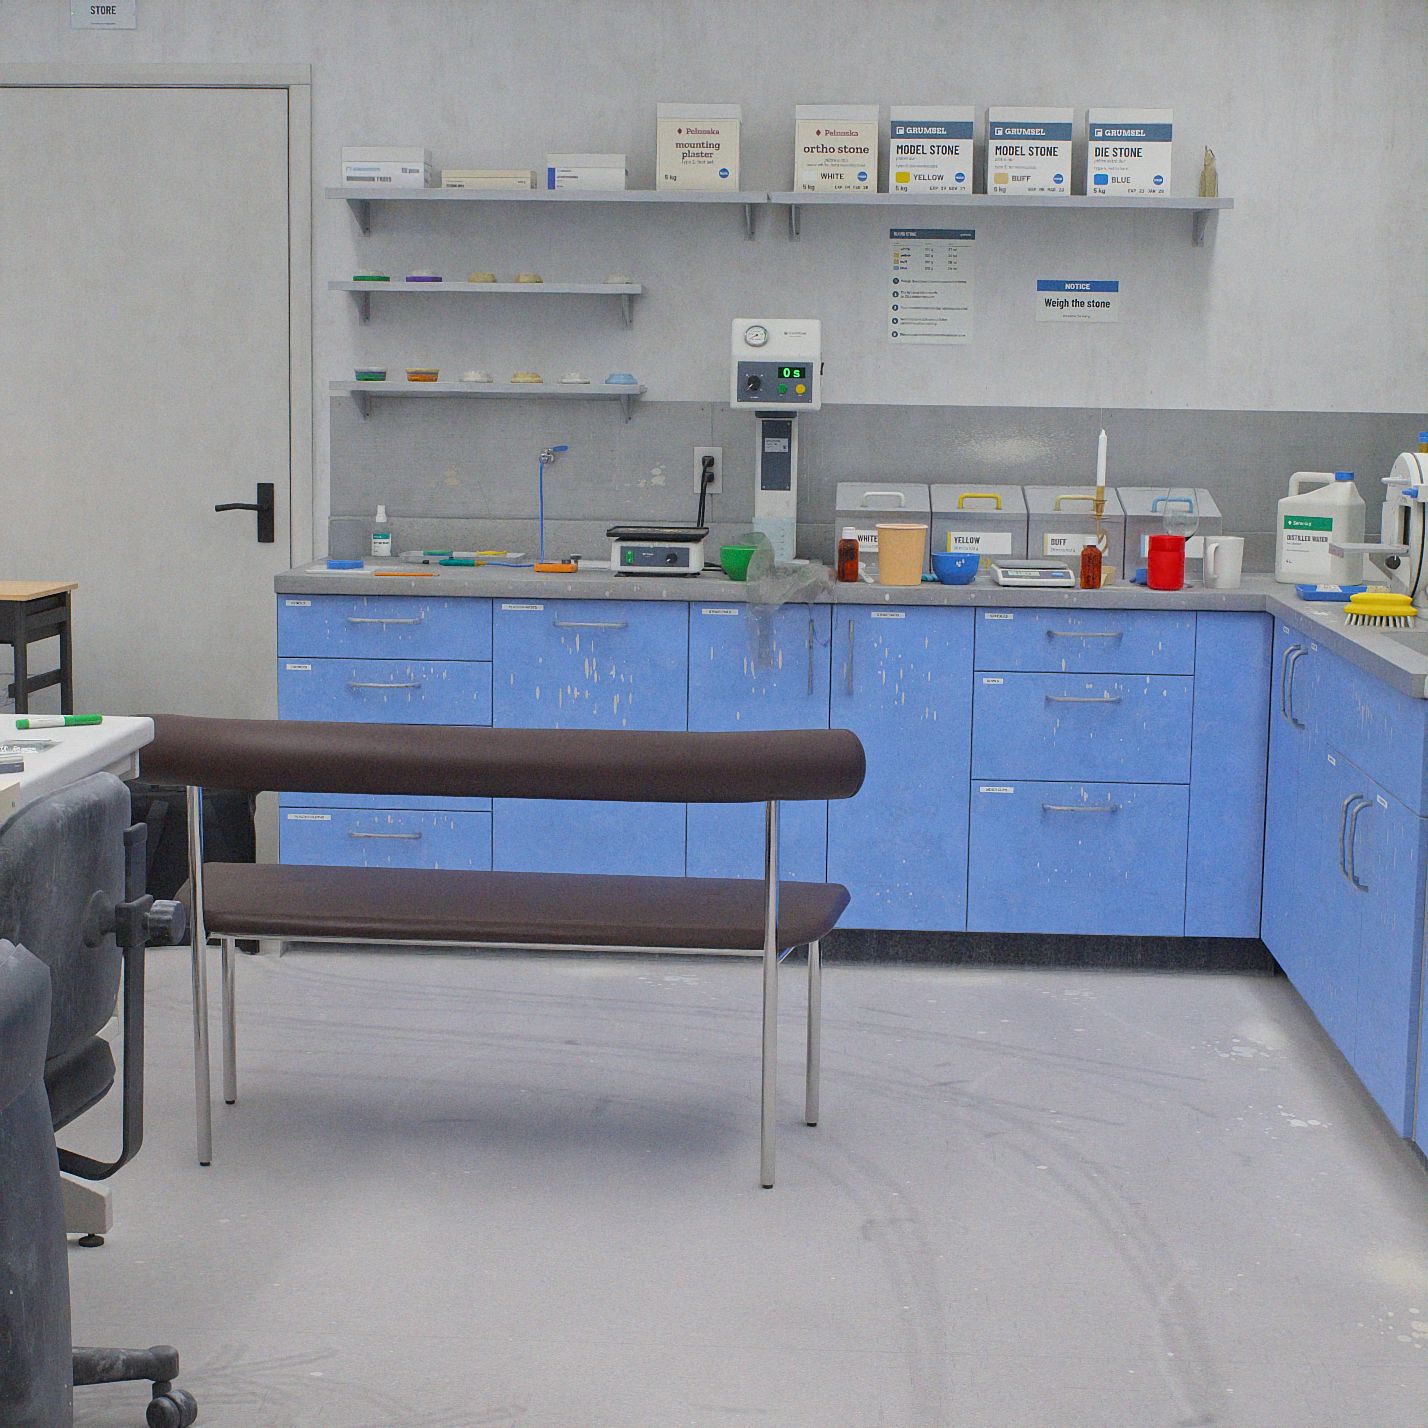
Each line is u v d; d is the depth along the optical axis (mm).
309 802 6078
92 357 6595
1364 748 4842
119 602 6676
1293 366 6443
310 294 6530
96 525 6652
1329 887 5163
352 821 6079
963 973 6077
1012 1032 5540
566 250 6496
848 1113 4921
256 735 4325
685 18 6405
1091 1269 4080
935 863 6022
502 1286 3969
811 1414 3498
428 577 5984
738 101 6426
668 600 5990
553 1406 3512
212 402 6595
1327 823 5200
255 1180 4464
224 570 6651
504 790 4303
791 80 6412
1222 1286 4010
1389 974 4575
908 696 5973
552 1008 5691
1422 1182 4540
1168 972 6102
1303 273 6411
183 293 6561
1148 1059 5336
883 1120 4878
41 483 6645
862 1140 4749
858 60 6397
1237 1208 4387
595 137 6455
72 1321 3792
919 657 5960
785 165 6441
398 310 6538
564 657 6002
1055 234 6429
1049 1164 4620
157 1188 4411
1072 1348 3747
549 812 6052
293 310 6540
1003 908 6028
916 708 5976
